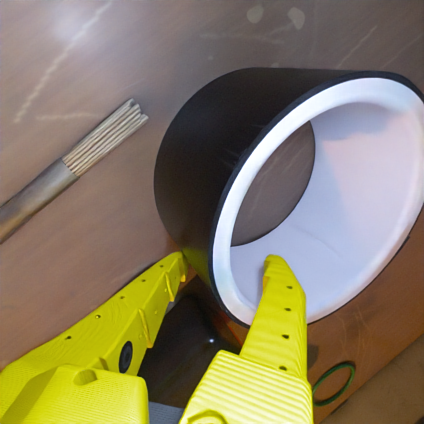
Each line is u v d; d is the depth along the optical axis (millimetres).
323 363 248
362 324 246
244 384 53
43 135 103
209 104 102
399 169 112
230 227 83
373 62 144
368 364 282
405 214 115
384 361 293
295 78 86
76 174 107
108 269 134
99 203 120
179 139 107
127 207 126
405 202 114
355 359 268
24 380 66
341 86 78
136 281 104
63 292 130
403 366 1402
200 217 86
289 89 80
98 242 127
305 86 78
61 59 96
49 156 107
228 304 95
